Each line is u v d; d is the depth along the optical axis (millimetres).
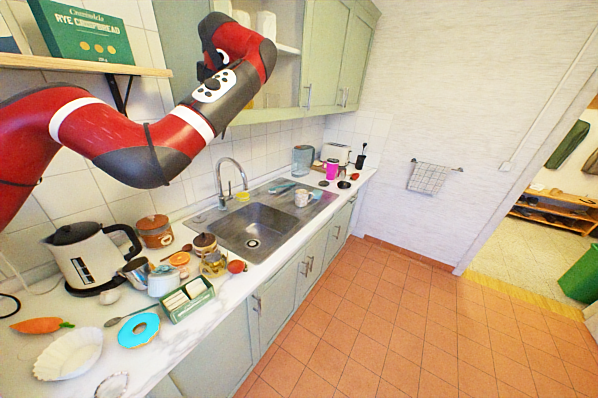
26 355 530
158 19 735
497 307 1752
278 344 1395
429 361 1362
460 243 1915
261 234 1269
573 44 1165
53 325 569
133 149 346
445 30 1399
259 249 1153
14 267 631
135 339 547
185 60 749
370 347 1415
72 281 653
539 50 1233
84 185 739
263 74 500
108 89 704
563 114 1285
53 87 327
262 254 894
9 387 475
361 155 1867
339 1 1102
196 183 1113
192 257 857
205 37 517
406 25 1489
